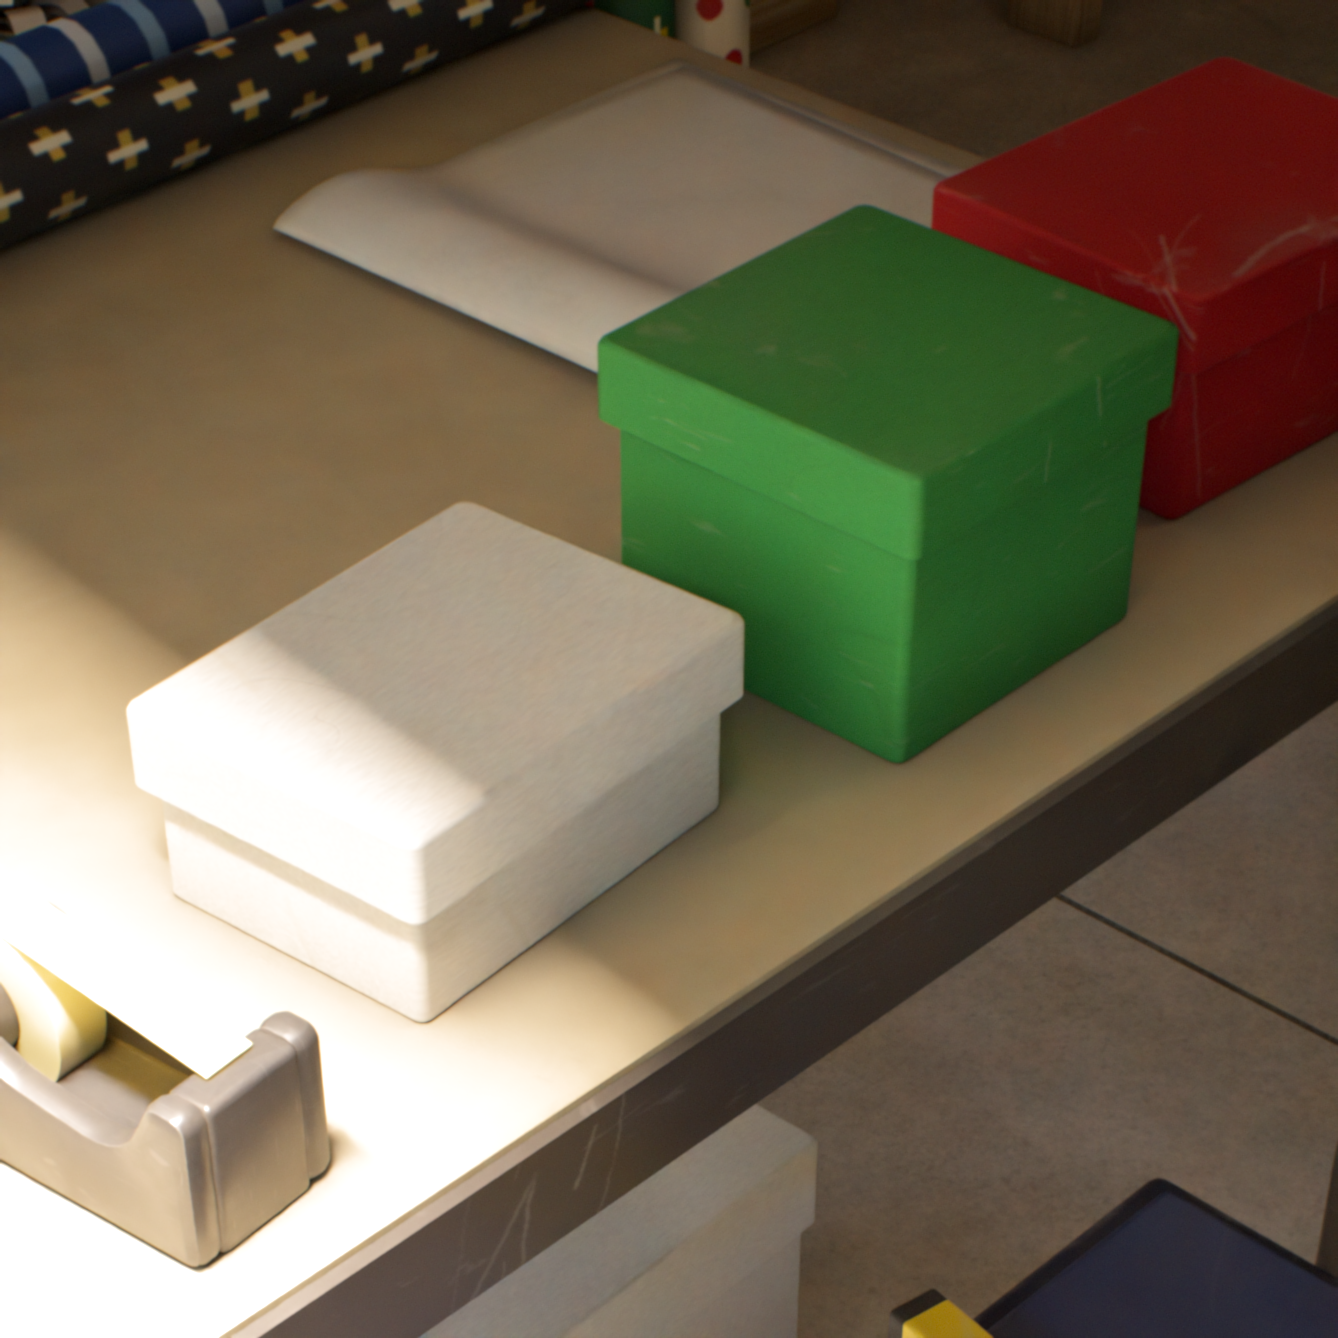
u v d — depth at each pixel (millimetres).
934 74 3230
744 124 1495
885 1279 1970
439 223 1386
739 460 1092
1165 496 1234
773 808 1106
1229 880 2259
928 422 1068
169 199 1447
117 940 1056
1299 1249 1986
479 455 1281
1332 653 1219
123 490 1263
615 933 1057
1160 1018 2149
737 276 1144
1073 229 1212
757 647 1141
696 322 1119
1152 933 2216
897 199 1438
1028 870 1130
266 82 1458
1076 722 1143
